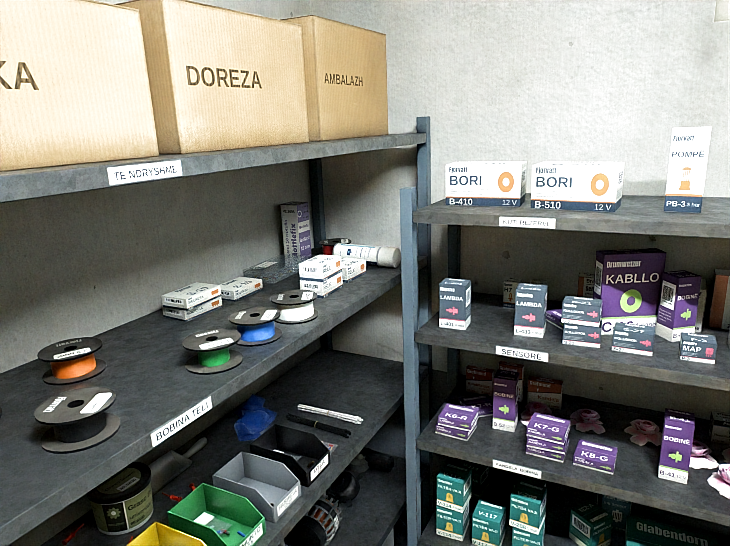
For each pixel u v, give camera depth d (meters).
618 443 1.560
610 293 1.425
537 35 1.574
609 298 1.429
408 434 1.624
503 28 1.610
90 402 0.825
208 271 1.554
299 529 1.567
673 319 1.378
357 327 2.125
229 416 1.653
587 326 1.375
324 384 1.832
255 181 1.703
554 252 1.709
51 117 0.722
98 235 1.231
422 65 1.747
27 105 0.694
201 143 0.973
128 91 0.826
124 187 1.281
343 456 1.433
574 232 1.667
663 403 1.677
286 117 1.171
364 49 1.457
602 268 1.412
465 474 1.691
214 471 1.392
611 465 1.422
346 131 1.414
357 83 1.442
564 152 1.621
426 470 2.024
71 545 1.162
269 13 1.690
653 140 1.509
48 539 1.189
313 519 1.581
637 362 1.290
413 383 1.569
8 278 1.065
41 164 0.716
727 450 1.498
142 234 1.339
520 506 1.584
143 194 1.331
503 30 1.611
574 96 1.571
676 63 1.440
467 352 1.936
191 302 1.292
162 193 1.382
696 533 1.553
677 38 1.425
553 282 1.735
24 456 0.783
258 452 1.363
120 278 1.294
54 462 0.765
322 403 1.708
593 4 1.491
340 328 2.164
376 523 1.754
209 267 1.556
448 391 1.968
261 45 1.082
